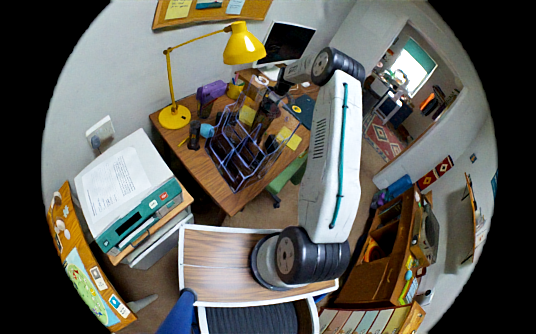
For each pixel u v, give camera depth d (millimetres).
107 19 166
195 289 385
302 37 934
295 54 1064
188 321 138
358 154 336
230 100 957
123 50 371
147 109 718
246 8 632
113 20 203
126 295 694
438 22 474
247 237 525
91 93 360
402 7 784
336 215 299
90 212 374
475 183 709
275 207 1518
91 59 250
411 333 294
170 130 722
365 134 2888
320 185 321
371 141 2851
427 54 2429
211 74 909
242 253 493
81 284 185
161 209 575
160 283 896
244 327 491
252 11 675
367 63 1563
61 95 175
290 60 1090
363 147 2632
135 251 663
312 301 556
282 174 1165
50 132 176
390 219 1642
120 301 297
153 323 662
